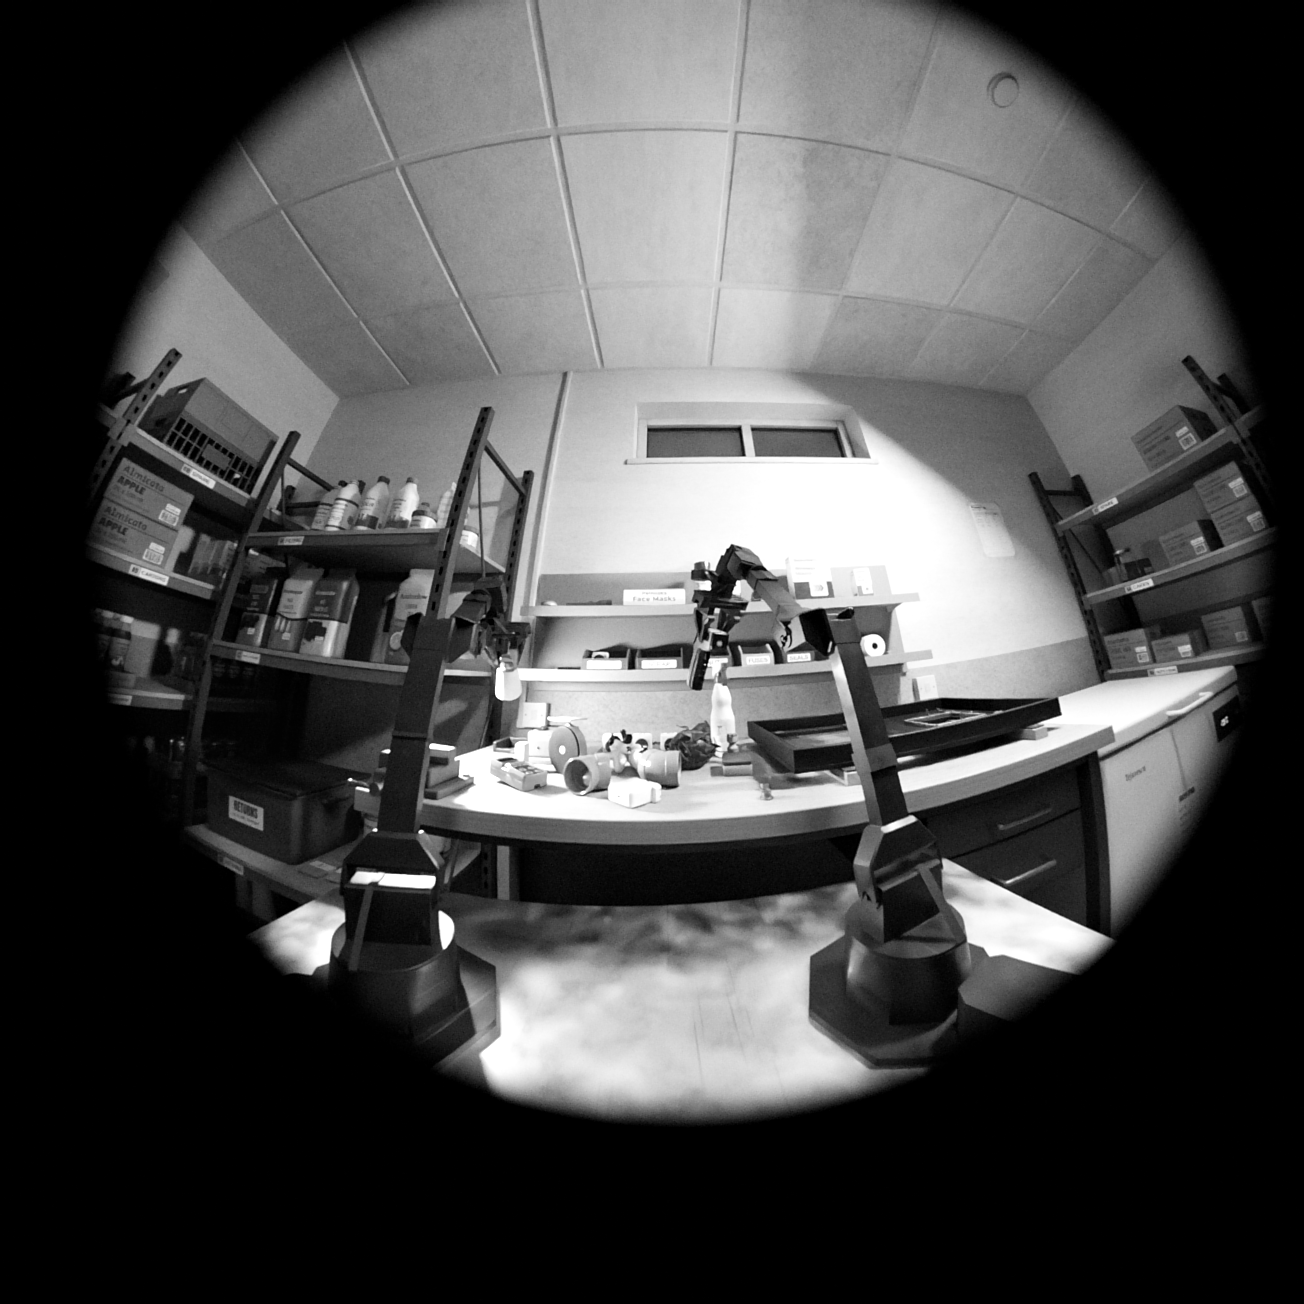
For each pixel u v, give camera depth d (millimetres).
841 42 596
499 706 1112
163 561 663
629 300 1459
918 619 1304
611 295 1431
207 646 729
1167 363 1011
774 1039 182
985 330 1515
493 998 211
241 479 980
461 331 1517
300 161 695
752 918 374
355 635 1219
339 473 1552
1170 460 885
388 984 160
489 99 713
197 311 858
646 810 505
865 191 1010
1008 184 879
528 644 1228
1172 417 855
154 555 633
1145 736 551
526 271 1289
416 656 373
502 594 661
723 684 921
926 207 1027
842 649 403
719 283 1402
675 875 936
